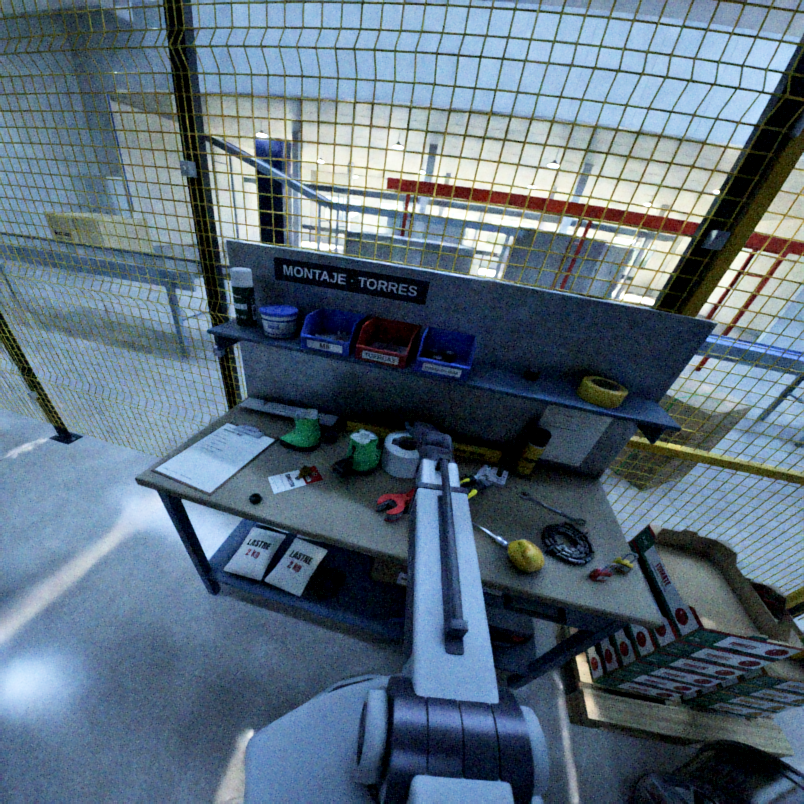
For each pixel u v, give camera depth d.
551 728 1.119
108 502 1.737
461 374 0.876
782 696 0.942
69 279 5.634
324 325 1.061
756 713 1.049
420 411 1.177
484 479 1.048
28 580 1.315
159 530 1.638
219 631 1.276
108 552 1.491
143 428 2.331
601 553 0.863
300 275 0.992
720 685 1.006
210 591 1.375
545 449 1.142
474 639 0.360
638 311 0.829
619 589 0.771
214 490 0.886
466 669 0.332
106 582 1.370
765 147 0.644
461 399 1.108
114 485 1.844
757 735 1.027
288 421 1.227
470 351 0.972
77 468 1.911
